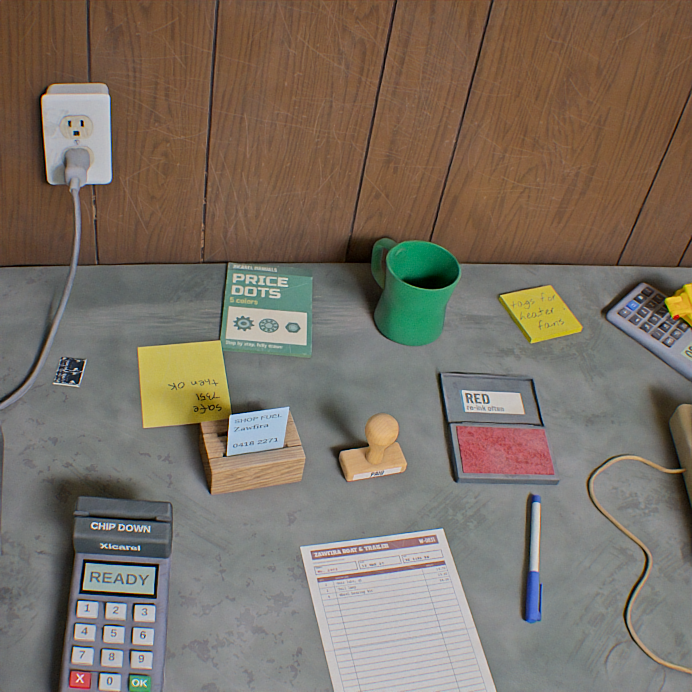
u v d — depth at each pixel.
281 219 1.058
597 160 1.051
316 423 0.924
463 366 1.004
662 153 1.054
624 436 0.961
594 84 0.967
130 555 0.752
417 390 0.971
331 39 0.888
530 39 0.914
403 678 0.740
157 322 0.993
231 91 0.918
